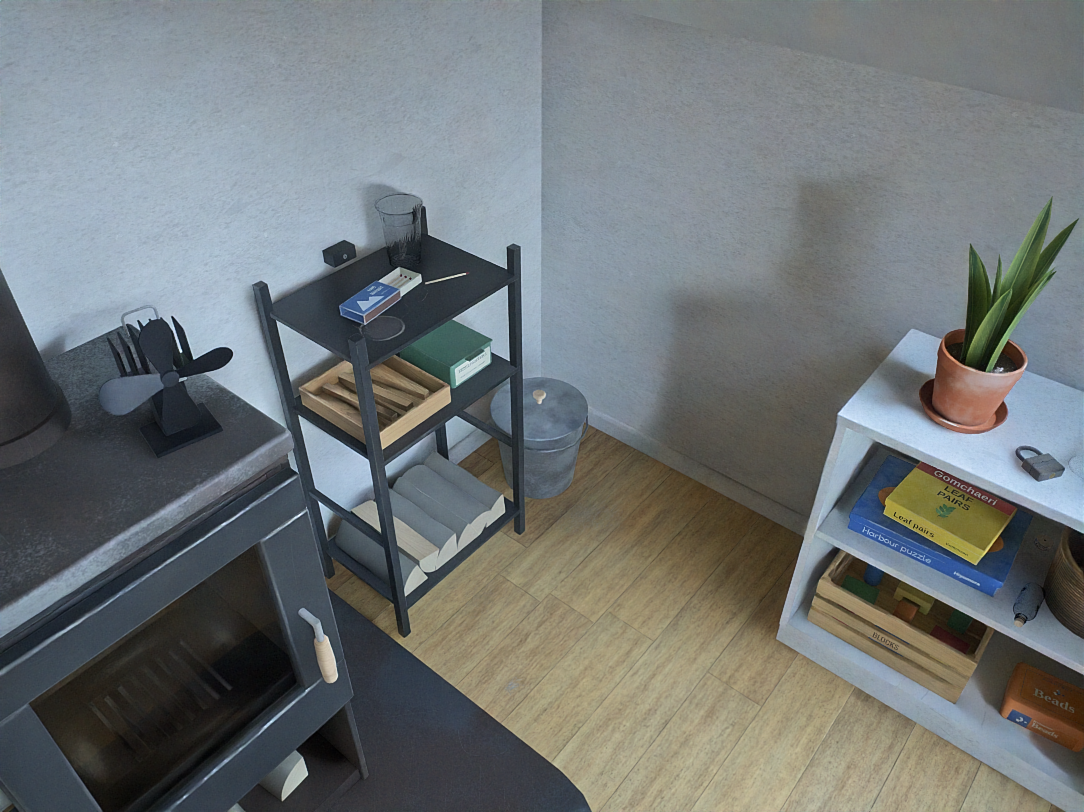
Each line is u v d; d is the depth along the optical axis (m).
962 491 1.727
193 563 1.102
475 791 1.749
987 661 1.895
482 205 2.130
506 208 2.210
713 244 2.024
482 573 2.189
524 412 2.266
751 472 2.313
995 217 1.588
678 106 1.901
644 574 2.190
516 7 1.939
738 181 1.897
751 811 1.725
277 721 1.388
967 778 1.780
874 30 1.501
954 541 1.642
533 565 2.210
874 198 1.718
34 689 0.988
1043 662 1.894
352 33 1.624
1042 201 1.523
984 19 1.343
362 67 1.675
